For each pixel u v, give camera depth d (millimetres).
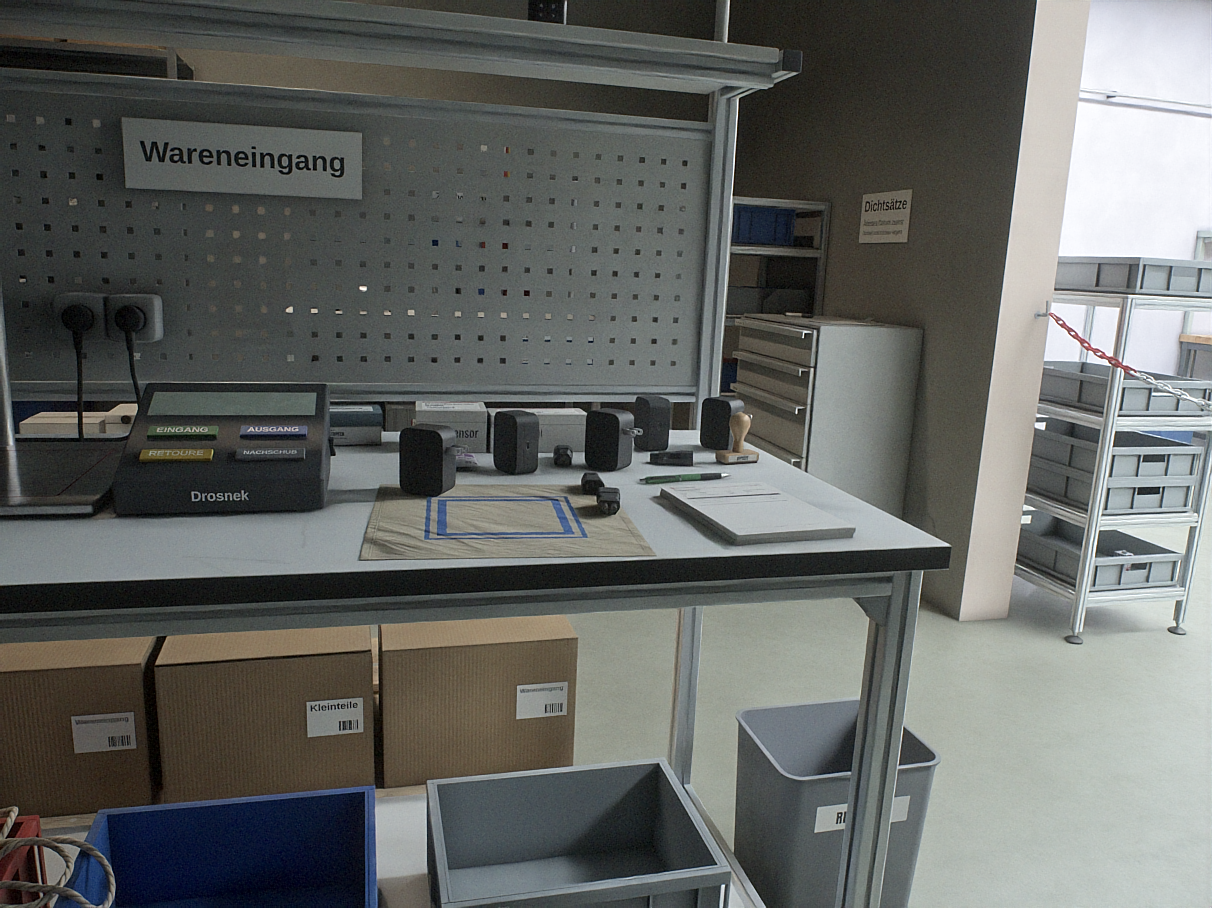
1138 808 2054
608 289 1531
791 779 1489
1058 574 3123
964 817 2001
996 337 2955
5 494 961
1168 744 2351
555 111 1449
